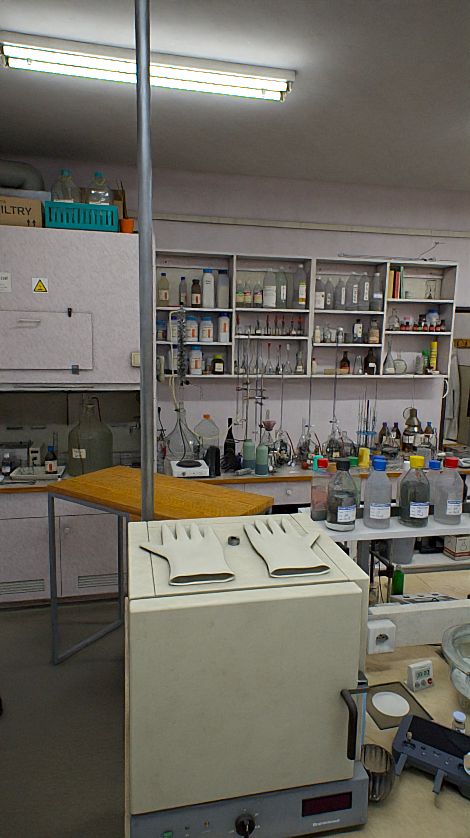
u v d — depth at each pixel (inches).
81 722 96.11
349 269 165.91
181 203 153.29
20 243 119.47
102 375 127.54
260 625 36.74
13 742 91.53
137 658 35.25
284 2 74.44
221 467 149.72
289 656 37.59
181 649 35.80
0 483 129.51
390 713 53.89
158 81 92.66
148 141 47.56
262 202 157.96
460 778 44.40
